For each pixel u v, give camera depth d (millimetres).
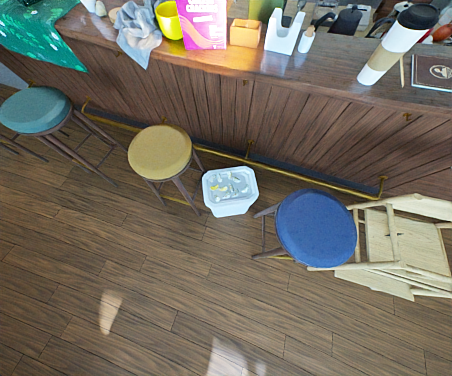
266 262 1318
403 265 680
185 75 1048
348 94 584
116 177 1617
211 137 1561
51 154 1726
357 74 609
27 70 1589
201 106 1244
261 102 1041
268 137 1306
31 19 759
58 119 981
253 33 634
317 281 1265
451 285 834
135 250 1367
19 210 1512
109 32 728
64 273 1317
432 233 895
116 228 1436
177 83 1126
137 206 1505
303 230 696
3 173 1652
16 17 771
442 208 719
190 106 1283
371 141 1033
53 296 1264
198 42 651
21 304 1253
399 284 994
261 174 1604
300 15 601
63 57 869
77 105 1866
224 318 1189
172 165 823
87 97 1634
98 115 1911
